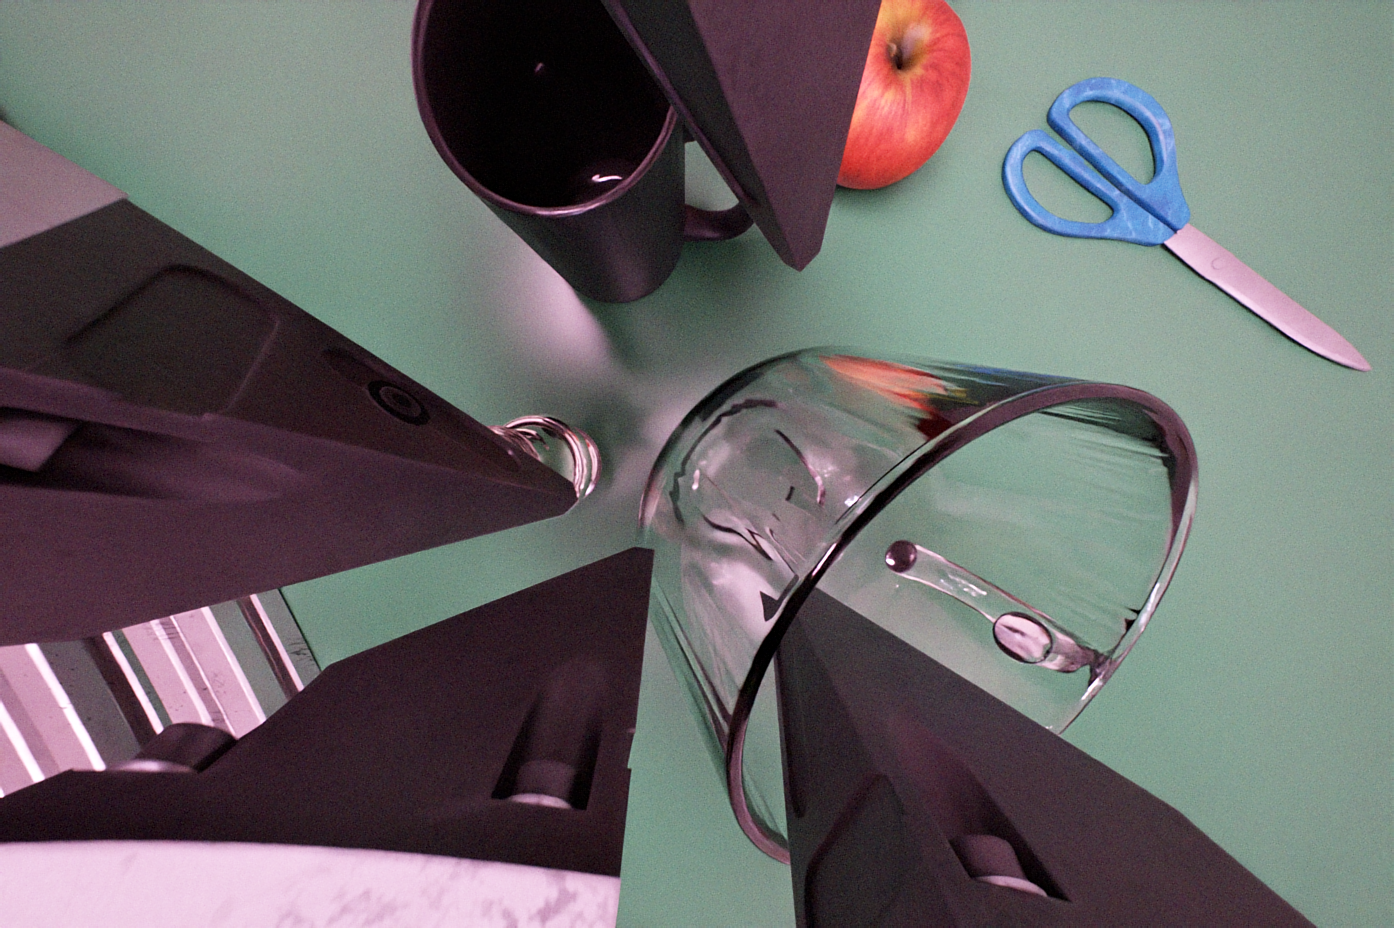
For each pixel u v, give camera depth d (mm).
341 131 287
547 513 86
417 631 59
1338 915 277
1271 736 274
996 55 263
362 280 291
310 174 289
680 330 281
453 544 297
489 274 286
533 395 288
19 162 53
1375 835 274
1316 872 276
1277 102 258
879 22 209
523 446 195
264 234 293
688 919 300
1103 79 256
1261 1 256
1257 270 262
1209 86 259
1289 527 267
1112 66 260
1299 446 265
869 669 69
